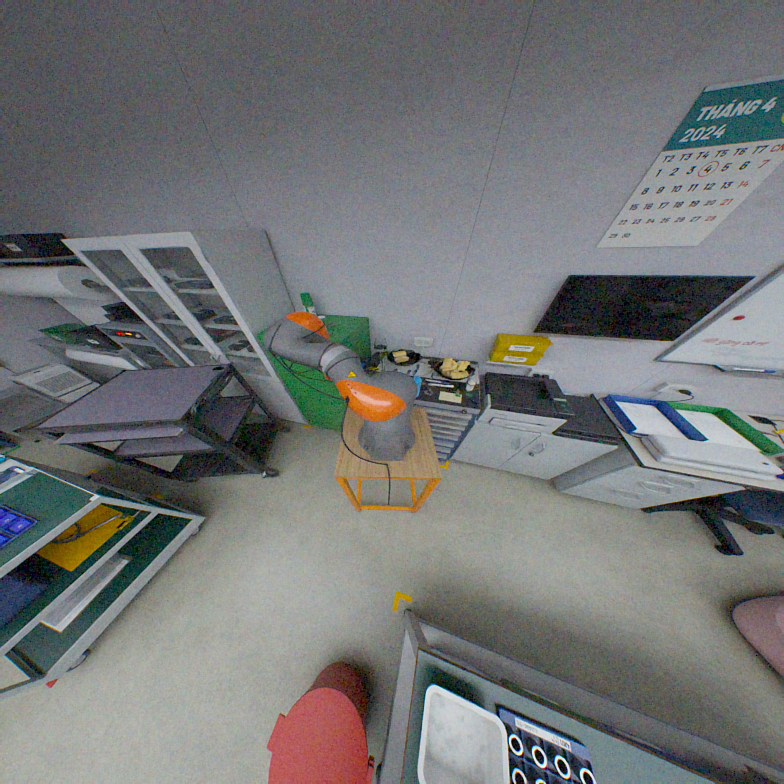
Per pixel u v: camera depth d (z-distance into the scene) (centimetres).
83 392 249.0
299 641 100.7
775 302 83.2
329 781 60.0
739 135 59.9
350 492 100.1
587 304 97.4
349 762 62.2
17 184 135.3
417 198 88.8
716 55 53.0
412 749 44.1
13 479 95.8
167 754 79.9
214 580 119.9
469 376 116.3
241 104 81.6
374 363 147.0
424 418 100.8
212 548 132.3
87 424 95.8
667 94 58.4
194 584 118.9
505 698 48.4
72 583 88.0
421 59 64.2
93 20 75.5
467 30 59.0
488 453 148.2
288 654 97.7
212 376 124.5
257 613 108.7
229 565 125.1
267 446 173.4
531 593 110.6
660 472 101.7
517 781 40.5
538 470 147.6
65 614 100.7
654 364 114.7
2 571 69.2
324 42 66.5
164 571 124.1
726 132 60.0
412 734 45.4
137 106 90.3
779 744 76.8
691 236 76.5
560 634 99.3
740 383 110.4
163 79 82.1
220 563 126.0
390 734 72.3
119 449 125.4
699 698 84.7
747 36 50.6
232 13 66.9
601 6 52.3
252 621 106.6
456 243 97.1
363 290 127.3
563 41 56.7
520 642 97.8
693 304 87.3
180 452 121.4
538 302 106.7
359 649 98.1
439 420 118.0
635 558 120.3
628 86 59.0
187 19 70.0
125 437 98.9
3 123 109.7
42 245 140.5
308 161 89.1
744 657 92.1
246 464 141.9
